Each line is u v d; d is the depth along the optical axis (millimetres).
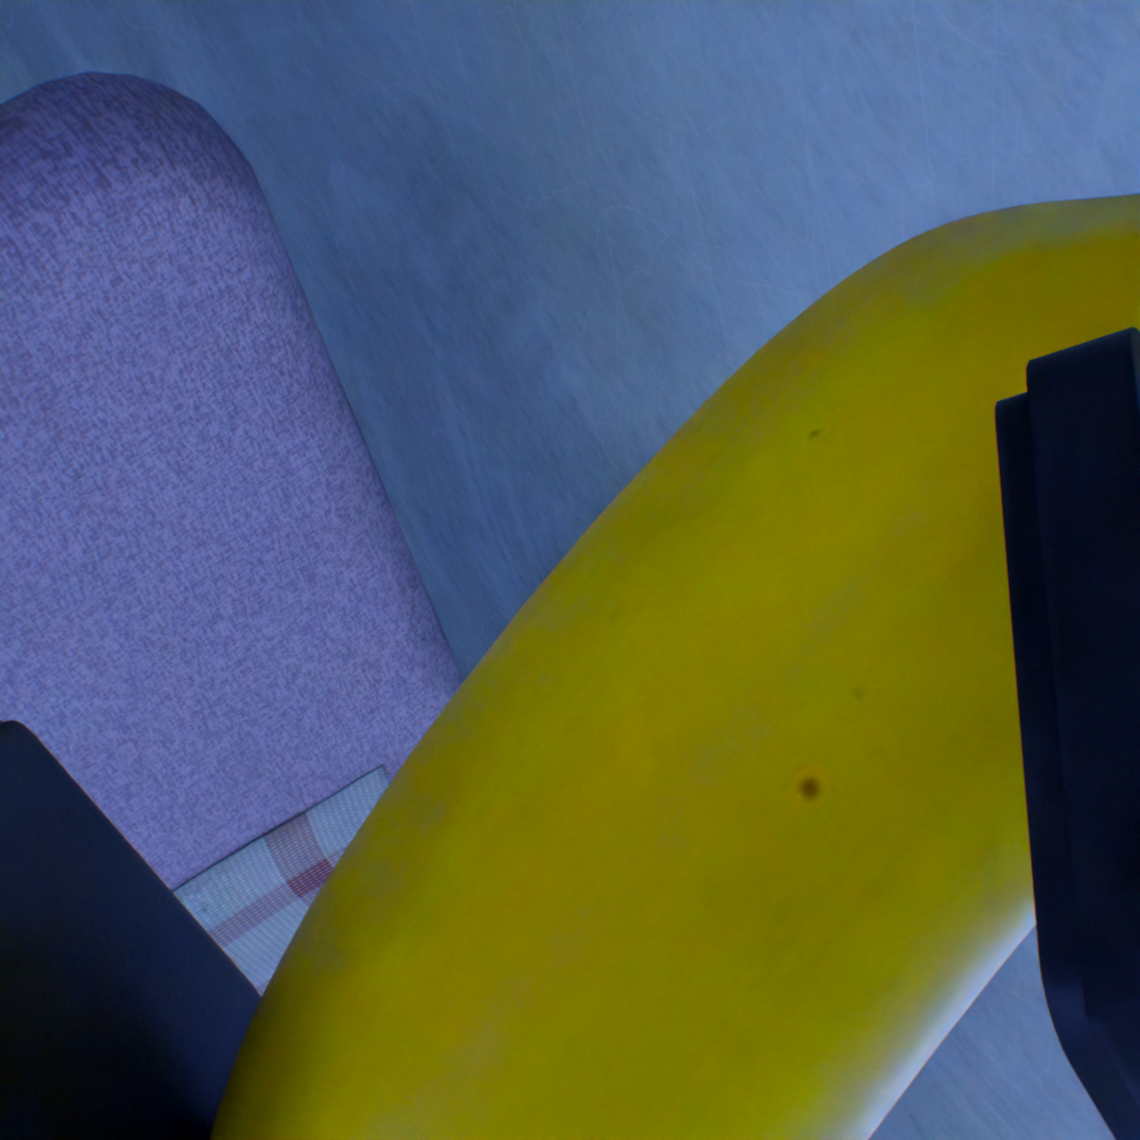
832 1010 154
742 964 152
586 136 522
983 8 358
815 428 157
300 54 666
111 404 502
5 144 471
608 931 151
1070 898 119
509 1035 150
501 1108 149
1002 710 154
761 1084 153
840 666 152
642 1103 151
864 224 433
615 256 551
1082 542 131
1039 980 602
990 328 155
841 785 152
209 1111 169
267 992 166
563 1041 150
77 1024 159
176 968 170
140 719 571
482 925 152
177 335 501
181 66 786
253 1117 159
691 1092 152
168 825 603
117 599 541
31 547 516
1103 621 127
